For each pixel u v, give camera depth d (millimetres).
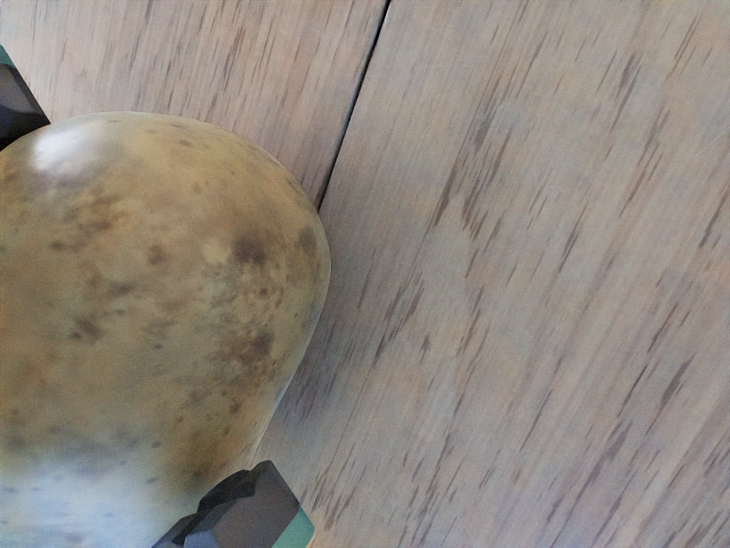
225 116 126
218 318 70
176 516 82
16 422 60
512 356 110
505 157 104
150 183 65
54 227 61
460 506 121
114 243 62
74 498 68
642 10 91
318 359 128
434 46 105
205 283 67
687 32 89
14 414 60
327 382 128
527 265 106
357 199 117
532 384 109
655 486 104
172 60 128
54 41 141
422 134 109
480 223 108
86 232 61
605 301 101
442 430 119
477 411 115
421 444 121
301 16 114
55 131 69
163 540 73
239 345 76
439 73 105
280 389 93
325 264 94
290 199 86
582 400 106
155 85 131
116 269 61
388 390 122
